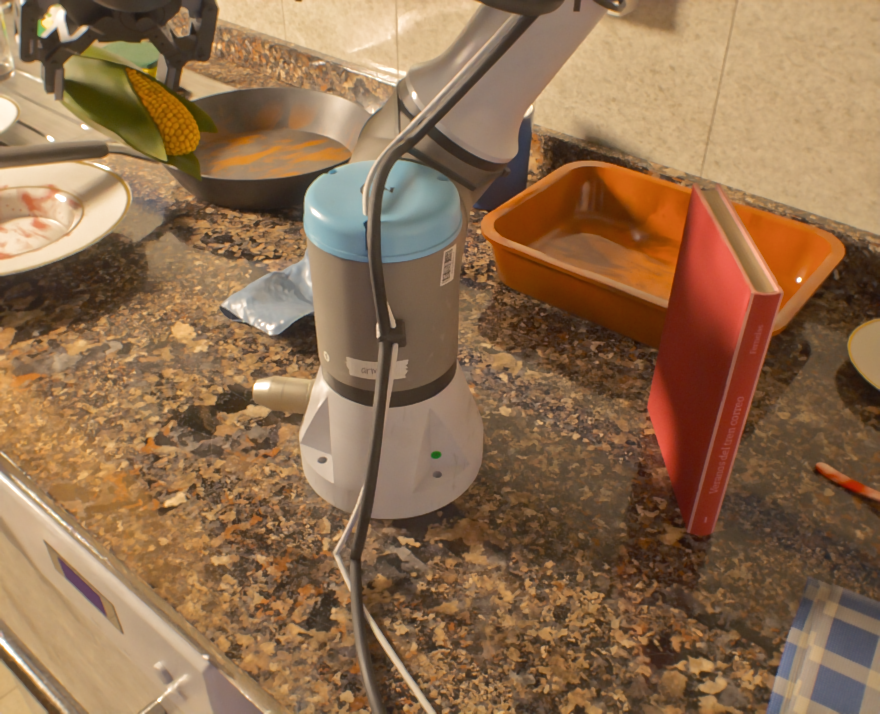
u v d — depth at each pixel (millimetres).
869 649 494
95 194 858
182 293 782
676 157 871
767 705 476
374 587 533
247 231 869
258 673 488
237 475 606
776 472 614
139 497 590
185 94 1142
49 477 604
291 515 578
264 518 576
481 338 733
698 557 554
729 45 785
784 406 669
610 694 480
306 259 804
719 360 503
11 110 1058
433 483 571
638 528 572
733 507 588
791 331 744
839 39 723
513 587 534
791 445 635
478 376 693
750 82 788
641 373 698
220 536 564
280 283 762
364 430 548
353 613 511
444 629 511
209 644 508
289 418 653
